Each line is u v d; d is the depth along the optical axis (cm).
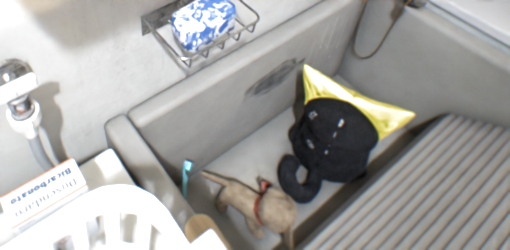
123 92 70.4
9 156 62.3
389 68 102.5
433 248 65.1
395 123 79.2
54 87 59.7
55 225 33.6
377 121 81.6
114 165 61.5
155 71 72.5
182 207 59.9
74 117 66.3
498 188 71.4
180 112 75.9
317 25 90.7
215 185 94.6
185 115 77.7
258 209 80.5
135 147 67.0
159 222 34.6
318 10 91.5
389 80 103.9
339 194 93.1
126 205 35.8
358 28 103.5
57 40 55.0
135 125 70.9
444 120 91.4
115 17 59.1
